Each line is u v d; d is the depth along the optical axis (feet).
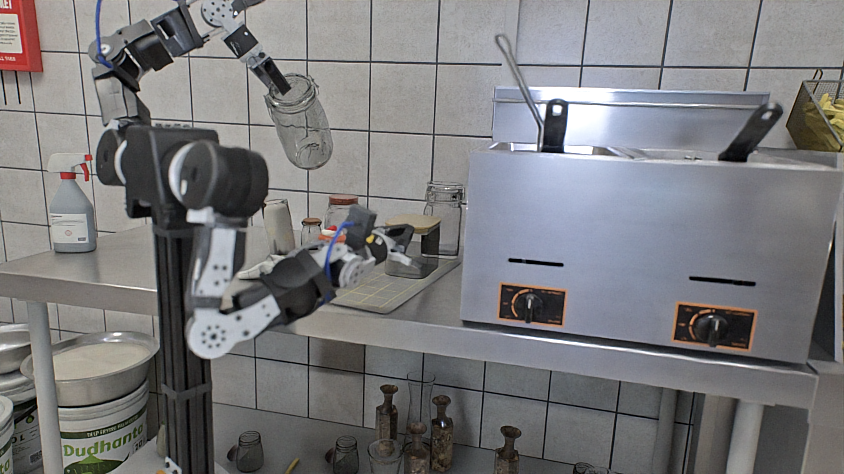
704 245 3.019
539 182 3.152
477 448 5.821
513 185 3.189
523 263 3.569
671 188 2.998
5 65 6.138
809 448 3.178
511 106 4.357
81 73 6.133
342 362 6.120
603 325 3.235
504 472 4.895
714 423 4.998
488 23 5.041
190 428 3.192
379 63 5.351
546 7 4.903
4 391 5.994
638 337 3.203
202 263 2.489
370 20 5.288
